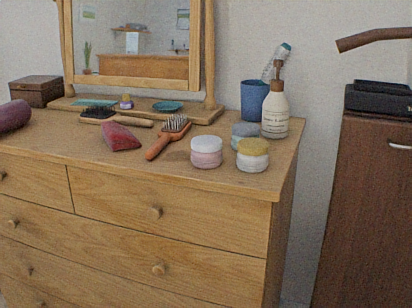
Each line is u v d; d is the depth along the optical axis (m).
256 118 1.016
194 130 0.969
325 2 0.937
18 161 0.926
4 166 0.959
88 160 0.805
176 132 0.905
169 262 0.861
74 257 0.994
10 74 1.446
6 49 1.404
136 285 0.941
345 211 0.929
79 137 0.935
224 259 0.797
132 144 0.849
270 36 1.028
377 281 0.972
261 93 0.987
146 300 0.952
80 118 1.040
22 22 1.322
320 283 1.043
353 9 0.917
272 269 0.891
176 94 1.207
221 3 1.039
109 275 0.967
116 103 1.139
